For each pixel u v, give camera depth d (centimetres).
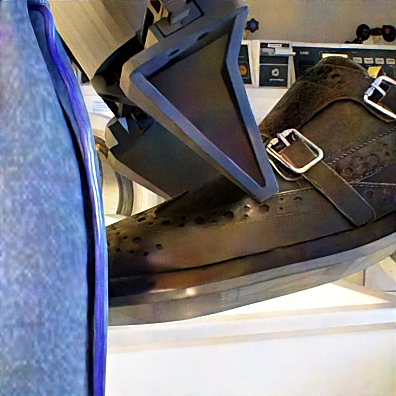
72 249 39.8
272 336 89.7
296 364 88.3
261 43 417.9
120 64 54.9
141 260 49.4
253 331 95.9
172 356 84.5
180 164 59.0
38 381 39.5
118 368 82.4
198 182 58.6
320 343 89.9
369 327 93.8
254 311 122.9
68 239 39.7
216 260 49.0
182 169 58.9
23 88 39.1
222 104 50.1
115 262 49.7
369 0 478.7
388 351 92.1
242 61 419.6
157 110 48.6
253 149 49.7
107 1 53.1
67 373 40.1
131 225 51.1
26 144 38.9
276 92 361.0
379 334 92.4
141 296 48.6
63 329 39.8
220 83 50.2
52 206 39.3
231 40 48.9
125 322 55.9
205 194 51.8
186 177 58.7
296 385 87.6
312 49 432.0
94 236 40.4
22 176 38.8
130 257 49.6
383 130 51.3
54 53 40.6
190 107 49.8
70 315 40.0
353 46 437.8
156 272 49.2
